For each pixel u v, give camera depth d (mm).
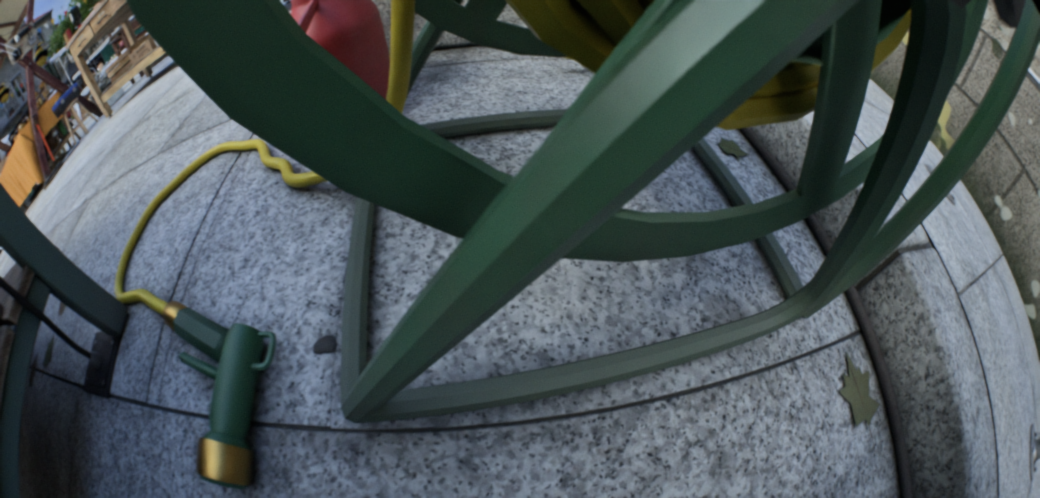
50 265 114
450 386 221
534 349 256
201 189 376
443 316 96
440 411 215
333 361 248
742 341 240
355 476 201
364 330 247
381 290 282
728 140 419
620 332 263
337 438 215
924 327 165
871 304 245
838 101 81
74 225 387
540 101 445
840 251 144
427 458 212
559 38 83
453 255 91
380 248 306
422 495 198
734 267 297
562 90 466
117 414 186
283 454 204
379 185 91
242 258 302
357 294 256
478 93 459
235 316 265
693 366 246
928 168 326
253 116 60
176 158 446
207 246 314
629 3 71
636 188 62
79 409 167
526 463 212
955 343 131
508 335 262
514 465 211
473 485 203
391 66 212
